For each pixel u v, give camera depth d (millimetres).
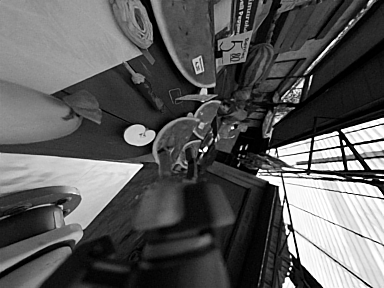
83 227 339
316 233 1528
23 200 178
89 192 306
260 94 676
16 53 94
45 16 98
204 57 229
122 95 184
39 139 91
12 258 121
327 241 1365
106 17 130
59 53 113
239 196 3268
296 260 1742
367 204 1074
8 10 85
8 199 174
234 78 641
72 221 299
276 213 2308
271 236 2069
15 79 99
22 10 89
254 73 552
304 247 1666
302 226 1773
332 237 1323
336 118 1183
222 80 467
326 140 1639
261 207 2881
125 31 144
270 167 759
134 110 216
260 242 2235
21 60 98
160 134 288
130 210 1513
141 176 1391
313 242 1535
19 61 97
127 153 248
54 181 227
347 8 2206
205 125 459
